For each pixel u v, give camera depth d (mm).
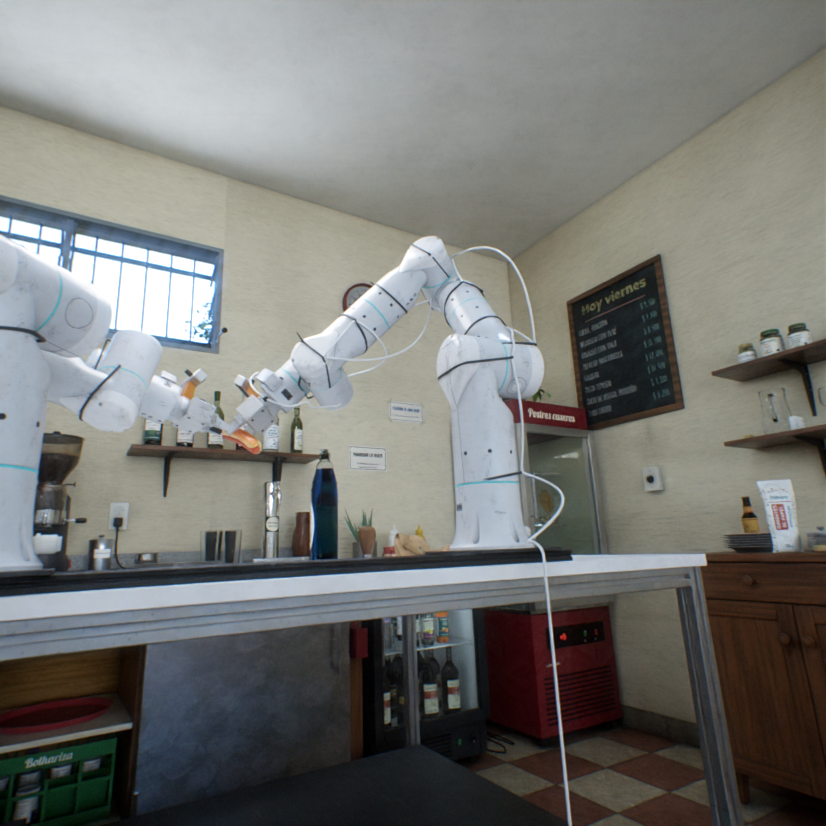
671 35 2386
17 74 2462
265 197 3243
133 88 2545
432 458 3438
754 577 2055
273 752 2024
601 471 3267
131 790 1825
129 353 1137
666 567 1168
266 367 3007
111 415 1075
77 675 2276
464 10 2234
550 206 3530
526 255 4017
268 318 3078
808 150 2496
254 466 2850
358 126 2809
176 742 1878
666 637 2831
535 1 2211
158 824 1570
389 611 841
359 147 2953
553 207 3541
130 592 669
